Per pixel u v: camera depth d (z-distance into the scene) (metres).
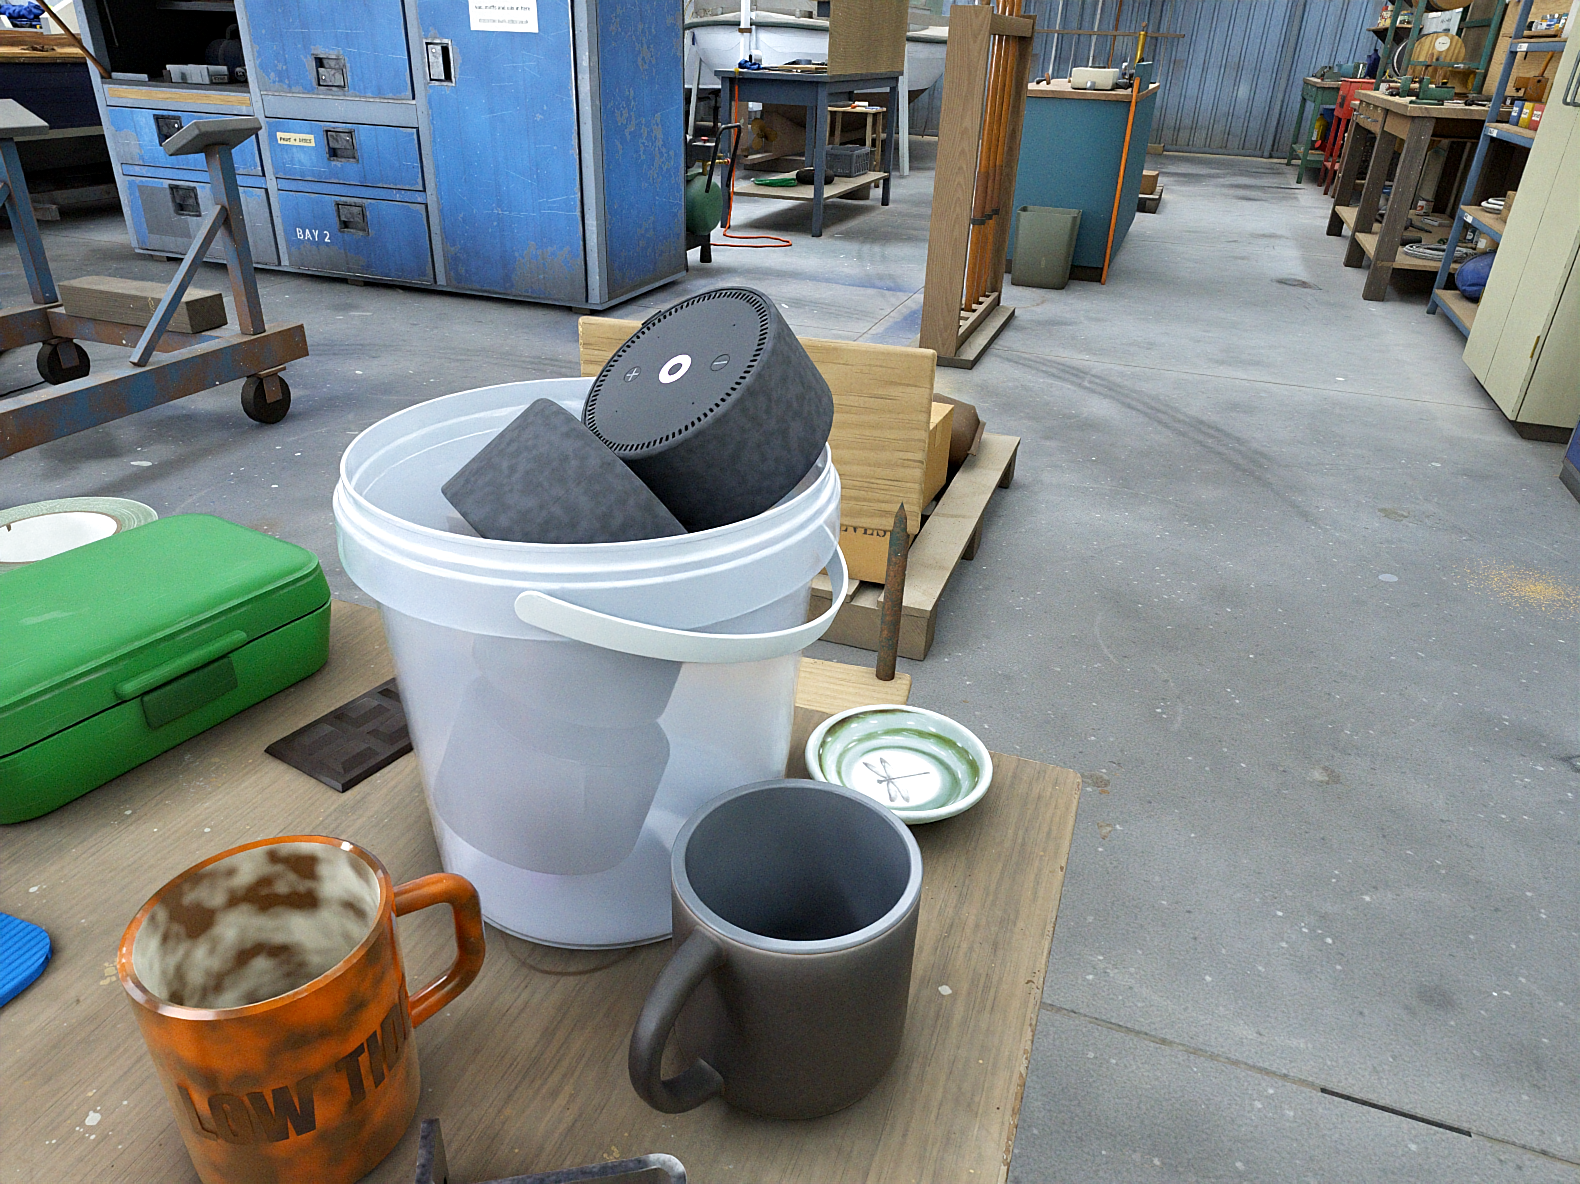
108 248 5.506
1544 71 5.060
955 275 3.877
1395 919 1.524
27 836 0.508
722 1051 0.373
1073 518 2.779
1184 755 1.861
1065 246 5.268
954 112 3.646
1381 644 2.237
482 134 4.331
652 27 4.465
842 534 2.114
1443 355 4.446
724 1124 0.386
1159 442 3.340
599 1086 0.398
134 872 0.489
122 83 4.854
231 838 0.512
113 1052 0.404
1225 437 3.405
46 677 0.502
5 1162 0.365
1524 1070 1.303
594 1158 0.373
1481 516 2.886
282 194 4.791
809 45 8.581
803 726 0.611
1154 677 2.089
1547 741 1.937
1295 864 1.620
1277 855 1.637
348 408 3.370
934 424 2.412
